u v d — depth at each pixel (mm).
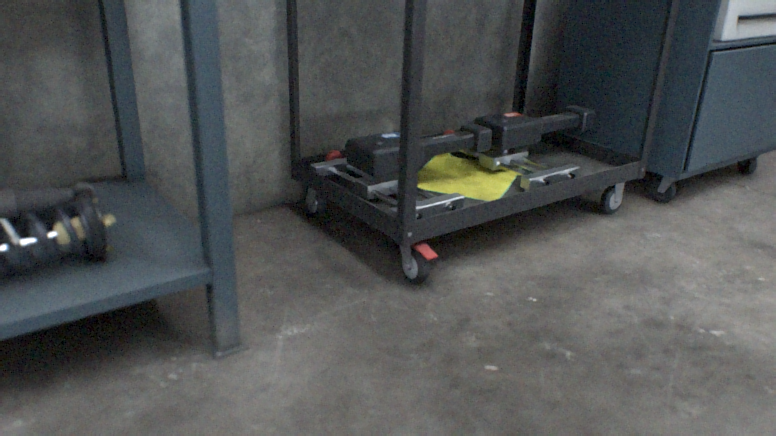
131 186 1685
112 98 1646
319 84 2054
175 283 1255
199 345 1397
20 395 1232
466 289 1652
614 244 1923
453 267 1760
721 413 1244
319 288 1635
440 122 2405
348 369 1335
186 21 1111
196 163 1226
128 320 1477
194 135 1201
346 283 1662
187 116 1843
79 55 1629
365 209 1680
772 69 2202
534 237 1951
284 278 1676
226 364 1339
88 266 1285
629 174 2036
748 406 1266
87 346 1381
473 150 1924
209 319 1371
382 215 1621
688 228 2047
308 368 1334
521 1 2431
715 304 1620
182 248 1369
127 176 1701
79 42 1619
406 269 1664
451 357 1384
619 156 2137
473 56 2387
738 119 2185
